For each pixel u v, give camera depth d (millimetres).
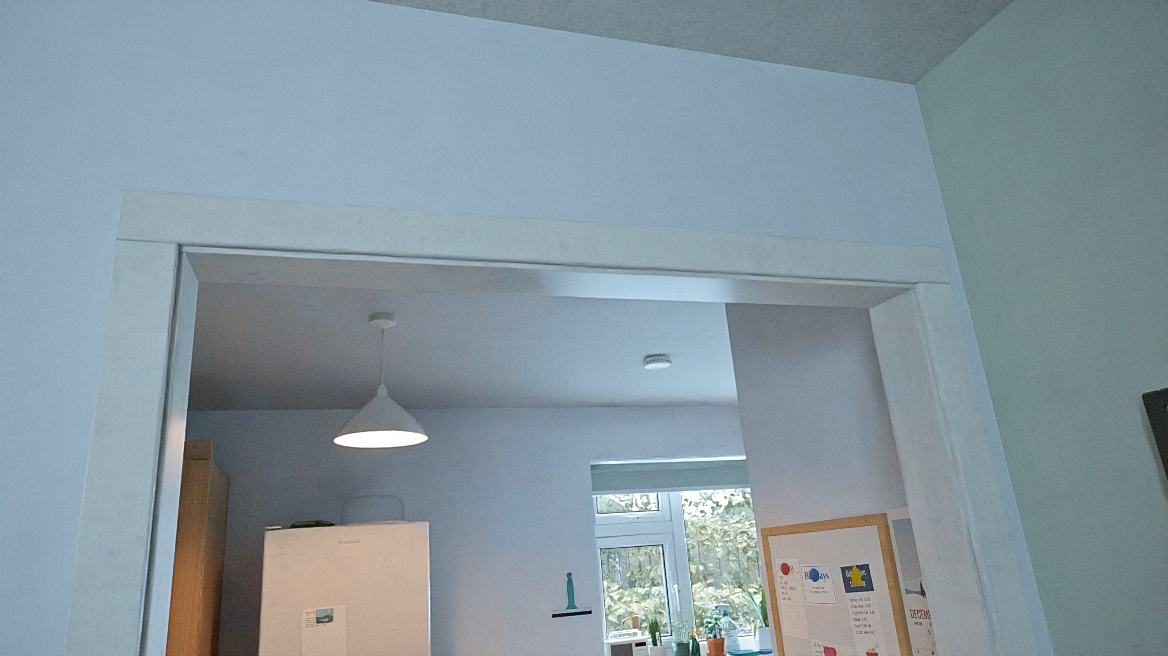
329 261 942
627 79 1167
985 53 1217
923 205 1277
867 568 1582
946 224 1279
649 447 4013
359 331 2486
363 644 2728
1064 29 1084
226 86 964
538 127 1090
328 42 1029
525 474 3764
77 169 877
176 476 870
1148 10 972
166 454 814
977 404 1158
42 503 764
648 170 1125
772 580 1912
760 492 2004
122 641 737
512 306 2360
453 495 3625
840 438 1694
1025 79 1144
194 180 914
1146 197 968
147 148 909
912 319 1204
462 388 3363
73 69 912
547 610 3590
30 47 904
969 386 1165
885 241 1225
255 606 3228
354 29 1048
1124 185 995
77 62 916
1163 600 935
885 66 1306
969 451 1125
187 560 2686
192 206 890
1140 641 960
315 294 2139
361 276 996
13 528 750
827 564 1709
